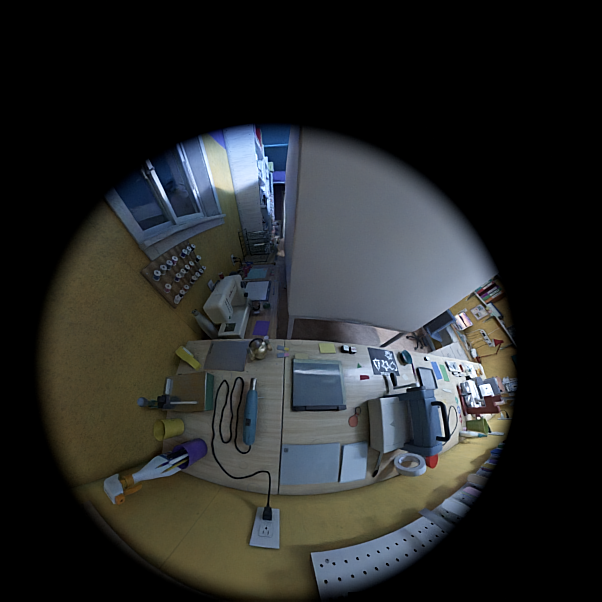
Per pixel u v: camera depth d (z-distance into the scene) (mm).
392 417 262
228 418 361
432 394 195
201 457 281
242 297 625
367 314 594
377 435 269
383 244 221
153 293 287
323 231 244
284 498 241
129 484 94
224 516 154
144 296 254
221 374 423
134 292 213
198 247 438
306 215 204
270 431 342
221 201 425
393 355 423
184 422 352
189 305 508
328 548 79
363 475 250
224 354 455
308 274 422
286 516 173
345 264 344
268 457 309
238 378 415
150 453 266
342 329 1568
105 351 157
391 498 150
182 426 334
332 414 352
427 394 198
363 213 157
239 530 124
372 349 439
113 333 175
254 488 266
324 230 240
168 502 137
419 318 484
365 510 147
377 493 189
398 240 185
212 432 341
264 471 282
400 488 169
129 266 165
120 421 187
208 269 590
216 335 642
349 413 348
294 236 278
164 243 241
